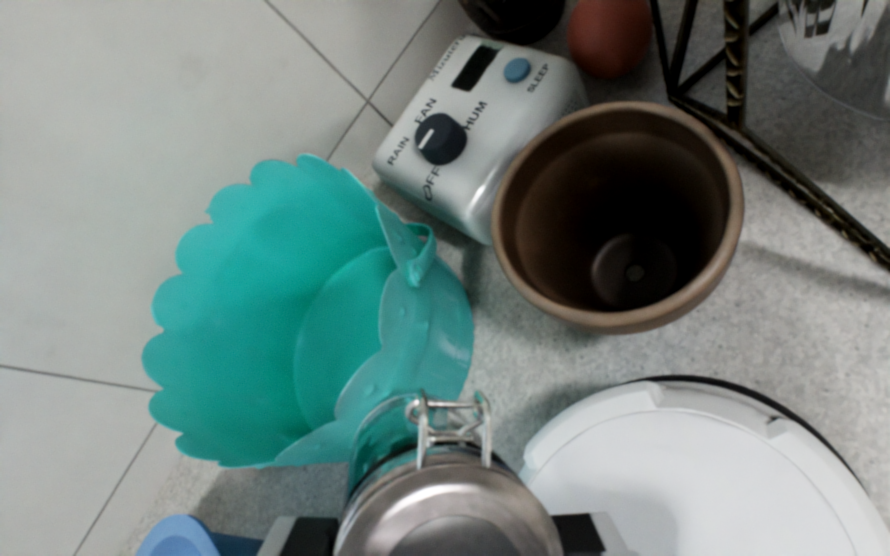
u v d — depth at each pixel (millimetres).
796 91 295
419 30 421
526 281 233
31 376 320
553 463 217
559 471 215
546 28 393
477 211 306
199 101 322
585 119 246
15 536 359
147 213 330
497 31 392
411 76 438
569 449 216
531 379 315
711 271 193
